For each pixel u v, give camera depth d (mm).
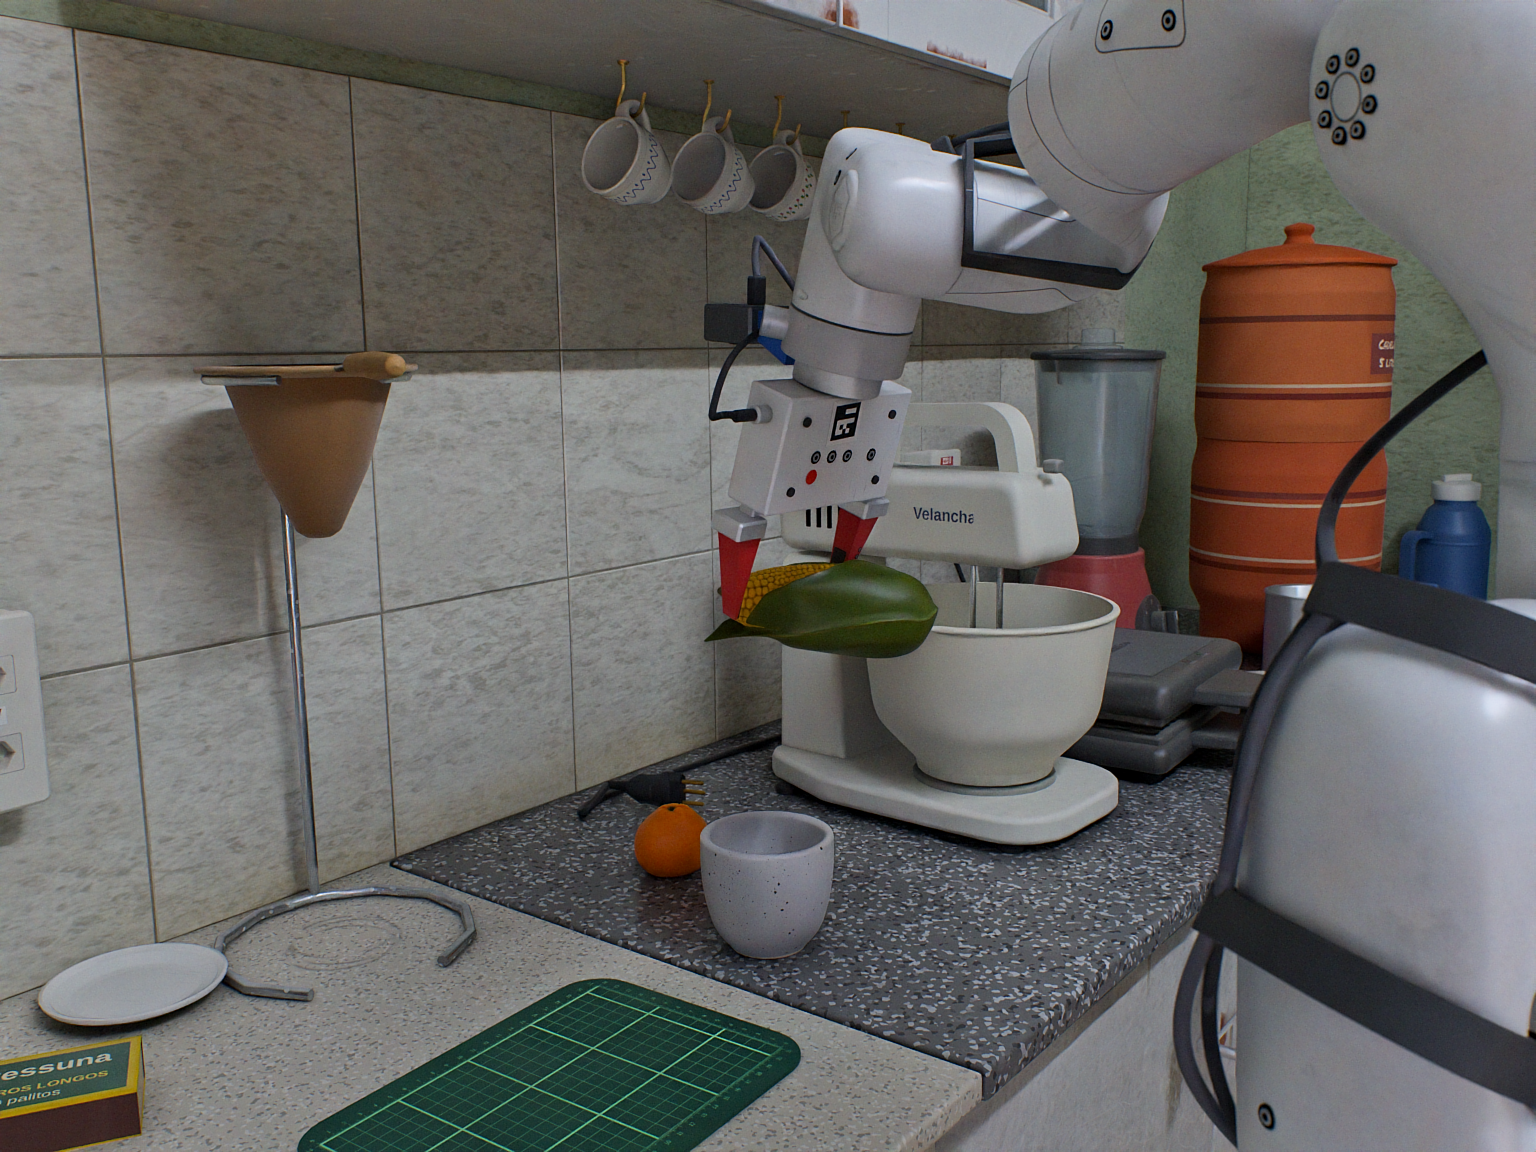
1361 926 329
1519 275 350
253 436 854
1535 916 307
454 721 1132
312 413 840
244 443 959
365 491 1042
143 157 884
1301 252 1689
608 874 1059
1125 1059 1033
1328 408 1687
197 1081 765
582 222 1194
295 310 981
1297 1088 353
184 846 951
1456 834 310
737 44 1006
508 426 1149
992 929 951
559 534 1207
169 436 915
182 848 950
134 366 892
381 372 731
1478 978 309
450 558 1113
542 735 1213
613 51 1025
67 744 880
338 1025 827
